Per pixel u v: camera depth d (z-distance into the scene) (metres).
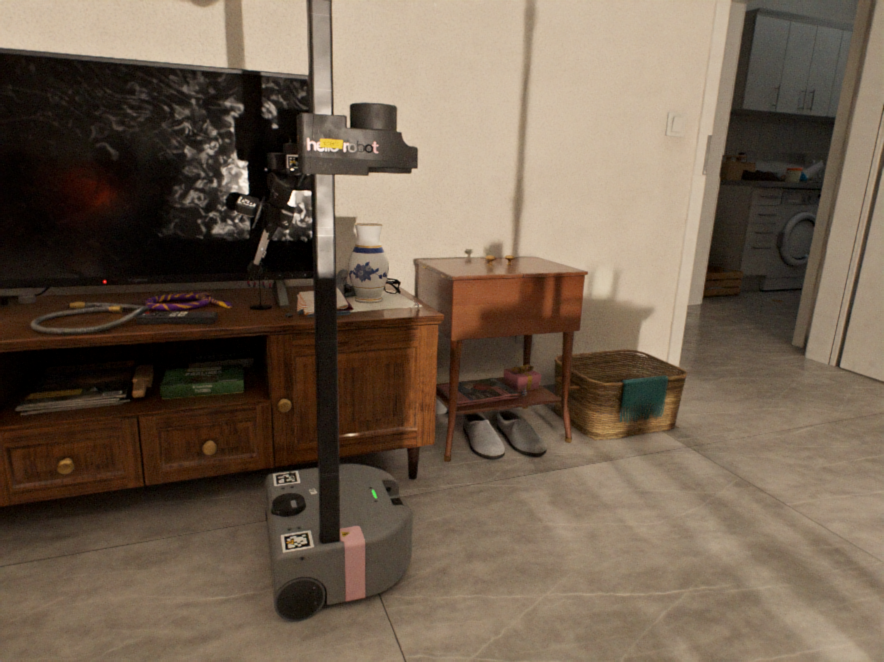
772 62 4.628
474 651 1.132
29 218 1.412
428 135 1.947
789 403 2.463
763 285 4.933
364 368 1.549
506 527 1.532
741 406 2.411
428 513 1.583
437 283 1.845
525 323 1.847
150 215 1.504
